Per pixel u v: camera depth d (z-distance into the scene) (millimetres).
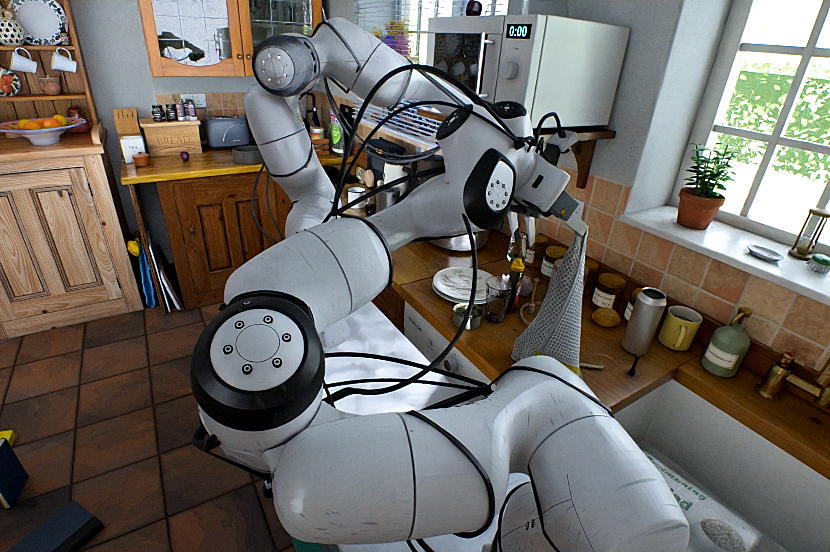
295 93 800
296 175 910
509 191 602
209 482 1629
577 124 1173
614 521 343
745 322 1051
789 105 1074
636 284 1271
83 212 2237
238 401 301
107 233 2340
